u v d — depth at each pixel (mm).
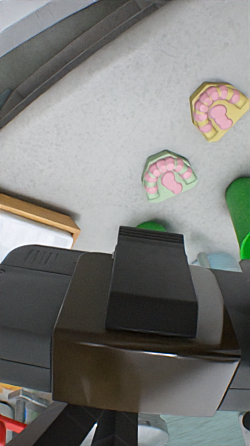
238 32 304
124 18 902
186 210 445
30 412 425
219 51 317
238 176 418
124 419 87
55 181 398
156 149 384
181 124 367
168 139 378
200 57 320
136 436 86
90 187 408
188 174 381
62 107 342
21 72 1108
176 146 384
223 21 297
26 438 69
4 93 962
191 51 316
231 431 558
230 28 302
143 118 359
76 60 658
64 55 956
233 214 390
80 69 326
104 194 417
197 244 486
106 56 316
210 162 402
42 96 343
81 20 1018
